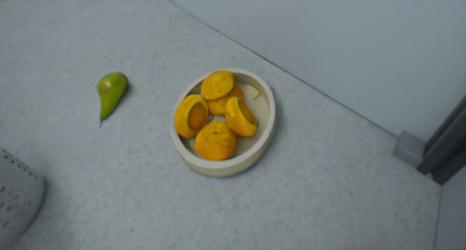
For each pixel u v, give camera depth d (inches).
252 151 15.87
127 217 14.62
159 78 22.86
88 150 17.72
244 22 23.85
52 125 19.25
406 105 16.38
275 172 16.49
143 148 17.80
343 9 15.82
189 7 29.89
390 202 15.12
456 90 13.68
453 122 13.43
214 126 16.83
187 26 28.97
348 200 15.22
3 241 13.14
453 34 12.35
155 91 21.71
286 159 17.14
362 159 17.11
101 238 13.87
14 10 31.81
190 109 17.09
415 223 14.31
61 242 13.75
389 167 16.70
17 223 13.60
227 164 15.26
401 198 15.29
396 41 14.55
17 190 13.61
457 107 13.80
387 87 16.65
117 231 14.11
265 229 14.13
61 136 18.55
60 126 19.18
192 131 17.19
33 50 25.92
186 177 16.29
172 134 16.79
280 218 14.53
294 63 21.98
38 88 22.05
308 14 17.98
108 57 25.04
